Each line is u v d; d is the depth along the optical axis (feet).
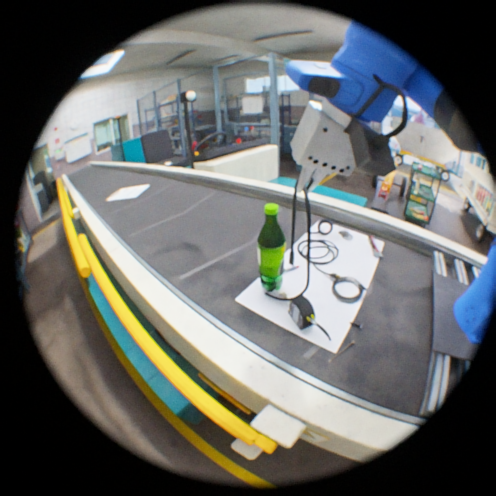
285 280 1.949
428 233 2.195
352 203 5.194
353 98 0.553
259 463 2.304
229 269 2.105
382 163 0.564
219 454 2.451
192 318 1.425
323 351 1.343
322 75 0.506
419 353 1.157
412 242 2.237
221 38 10.083
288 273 2.023
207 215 3.062
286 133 19.106
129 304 2.760
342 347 1.349
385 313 1.539
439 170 18.307
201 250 2.375
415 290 1.690
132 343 2.222
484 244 7.039
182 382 1.035
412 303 1.571
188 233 2.683
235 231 2.671
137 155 8.985
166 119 19.378
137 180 5.118
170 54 11.883
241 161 5.360
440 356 0.965
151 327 2.460
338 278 1.840
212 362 1.192
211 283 1.952
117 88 13.208
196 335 1.309
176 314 1.450
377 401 0.950
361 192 11.950
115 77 12.326
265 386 1.018
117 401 3.065
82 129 12.447
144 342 1.200
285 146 19.948
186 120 4.310
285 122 20.434
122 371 3.758
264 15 6.852
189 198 3.644
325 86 0.542
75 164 13.329
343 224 2.733
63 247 8.330
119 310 1.355
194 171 4.503
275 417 0.894
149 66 13.544
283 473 2.081
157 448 2.349
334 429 0.751
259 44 12.503
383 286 1.792
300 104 18.312
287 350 1.378
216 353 1.202
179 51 11.695
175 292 1.683
